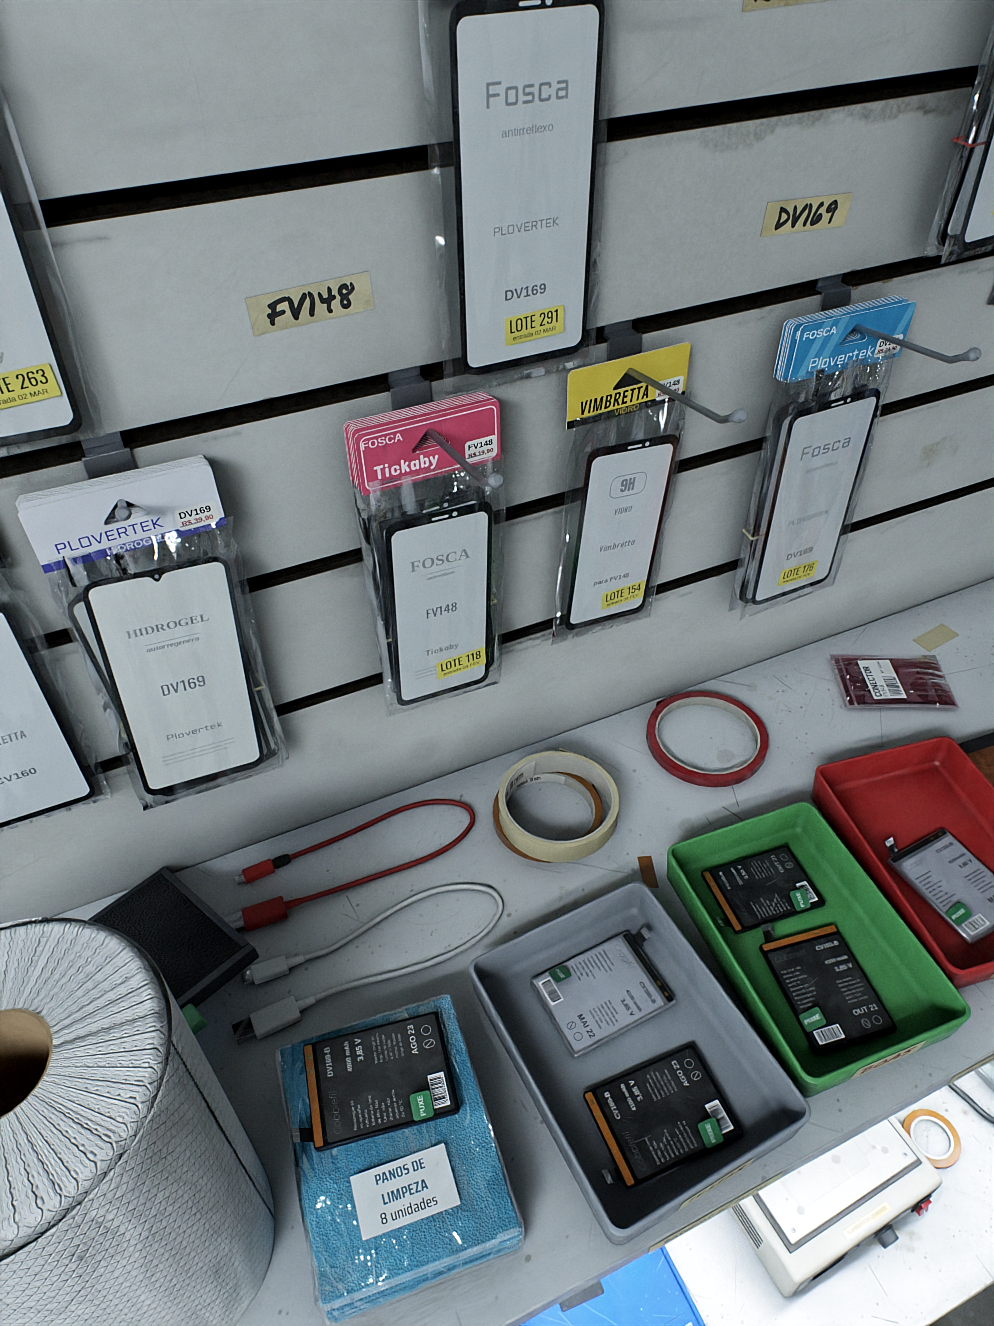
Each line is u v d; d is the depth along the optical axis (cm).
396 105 40.2
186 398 44.5
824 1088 53.2
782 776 70.9
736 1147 51.7
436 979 59.4
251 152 39.0
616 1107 52.8
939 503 76.7
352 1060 51.5
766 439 65.6
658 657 73.6
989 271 61.9
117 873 63.2
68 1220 30.8
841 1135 52.4
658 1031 56.5
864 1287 82.2
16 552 45.8
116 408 43.4
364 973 59.7
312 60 37.9
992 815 66.4
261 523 50.6
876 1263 83.5
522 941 58.2
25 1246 30.8
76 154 36.5
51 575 47.3
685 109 47.7
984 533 82.4
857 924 61.5
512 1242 47.2
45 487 44.3
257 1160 48.7
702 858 64.9
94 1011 35.2
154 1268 36.9
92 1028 34.7
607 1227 46.8
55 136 35.8
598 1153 51.5
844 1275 82.9
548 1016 57.2
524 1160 51.6
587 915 60.2
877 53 48.3
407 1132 49.4
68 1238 31.4
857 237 55.4
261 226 41.0
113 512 45.5
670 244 50.3
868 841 66.2
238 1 35.6
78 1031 34.6
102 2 33.9
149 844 62.7
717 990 55.7
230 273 41.7
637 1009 57.0
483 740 70.9
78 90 35.2
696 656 75.7
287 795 65.5
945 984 55.8
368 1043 52.2
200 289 41.6
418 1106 49.4
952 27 49.2
